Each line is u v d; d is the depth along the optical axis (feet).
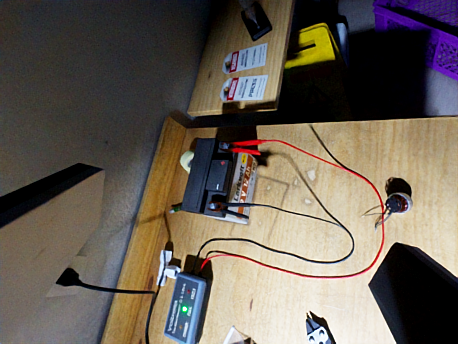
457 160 1.376
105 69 1.799
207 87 2.488
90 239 1.752
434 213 1.351
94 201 0.243
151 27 2.129
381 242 1.421
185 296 1.724
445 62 4.038
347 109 4.223
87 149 1.712
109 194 1.860
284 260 1.635
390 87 4.566
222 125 3.098
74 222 0.213
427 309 0.215
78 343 1.708
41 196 0.170
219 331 1.688
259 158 1.960
